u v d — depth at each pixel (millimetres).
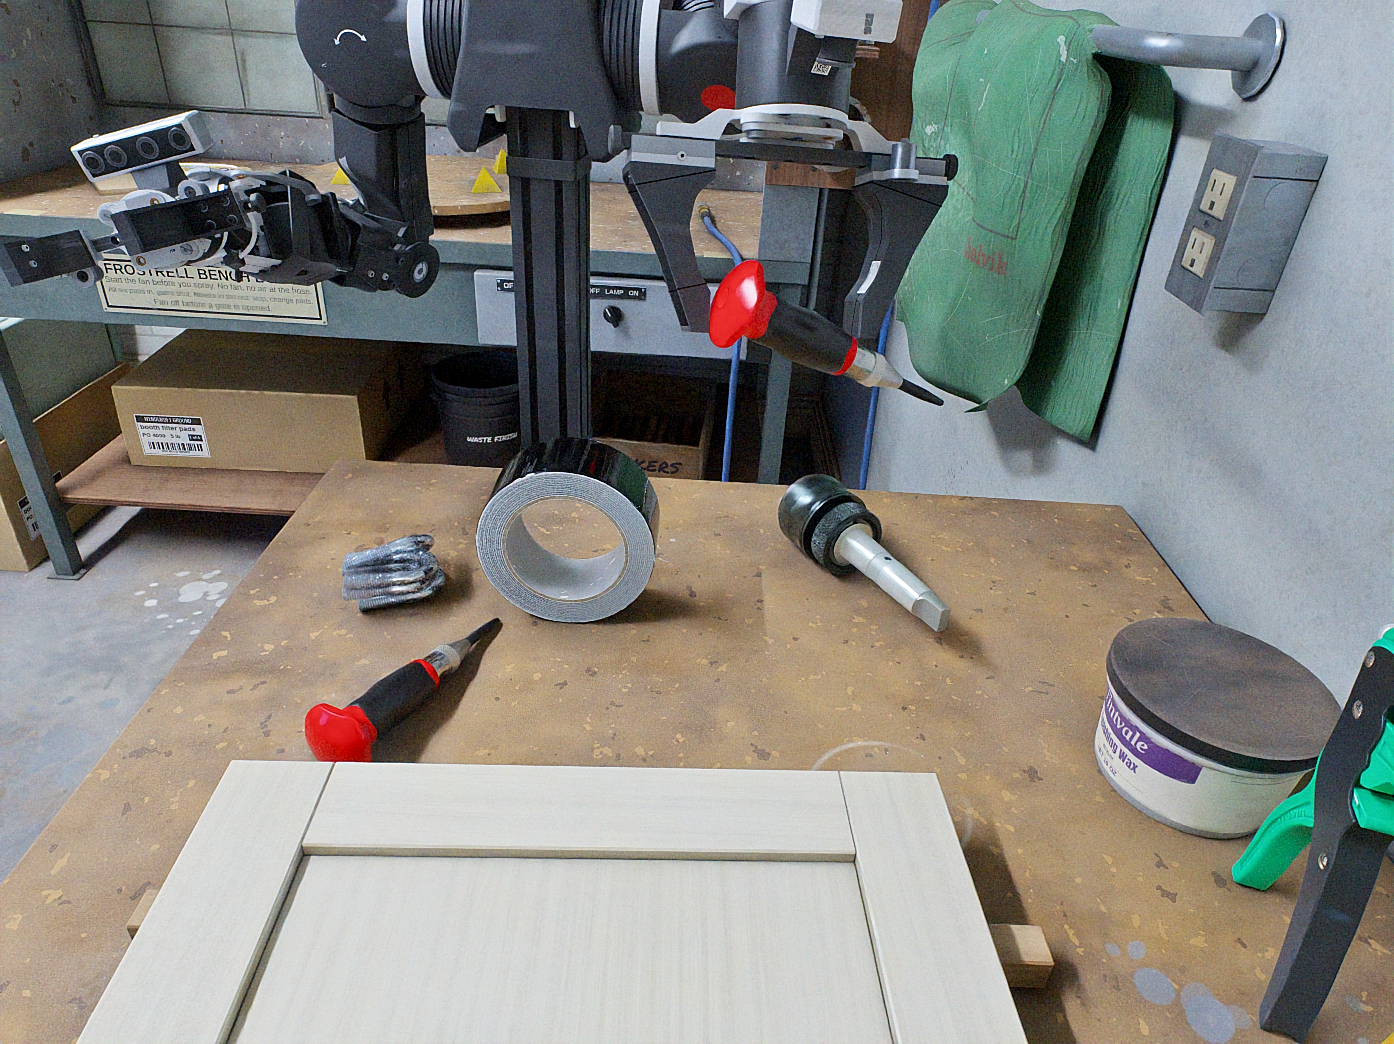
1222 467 667
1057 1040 383
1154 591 679
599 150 759
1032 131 831
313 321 1699
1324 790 381
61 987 379
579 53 723
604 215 1827
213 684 539
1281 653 506
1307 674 491
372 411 2116
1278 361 610
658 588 647
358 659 565
